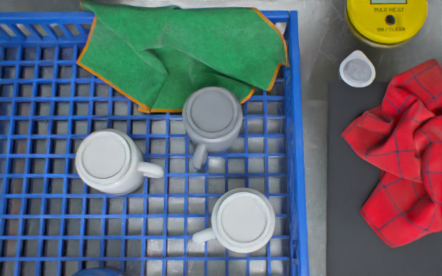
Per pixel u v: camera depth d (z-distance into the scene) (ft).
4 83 2.446
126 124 2.406
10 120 2.370
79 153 2.017
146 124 2.360
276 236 2.222
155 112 2.420
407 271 2.213
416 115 2.281
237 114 2.054
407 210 2.239
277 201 2.307
